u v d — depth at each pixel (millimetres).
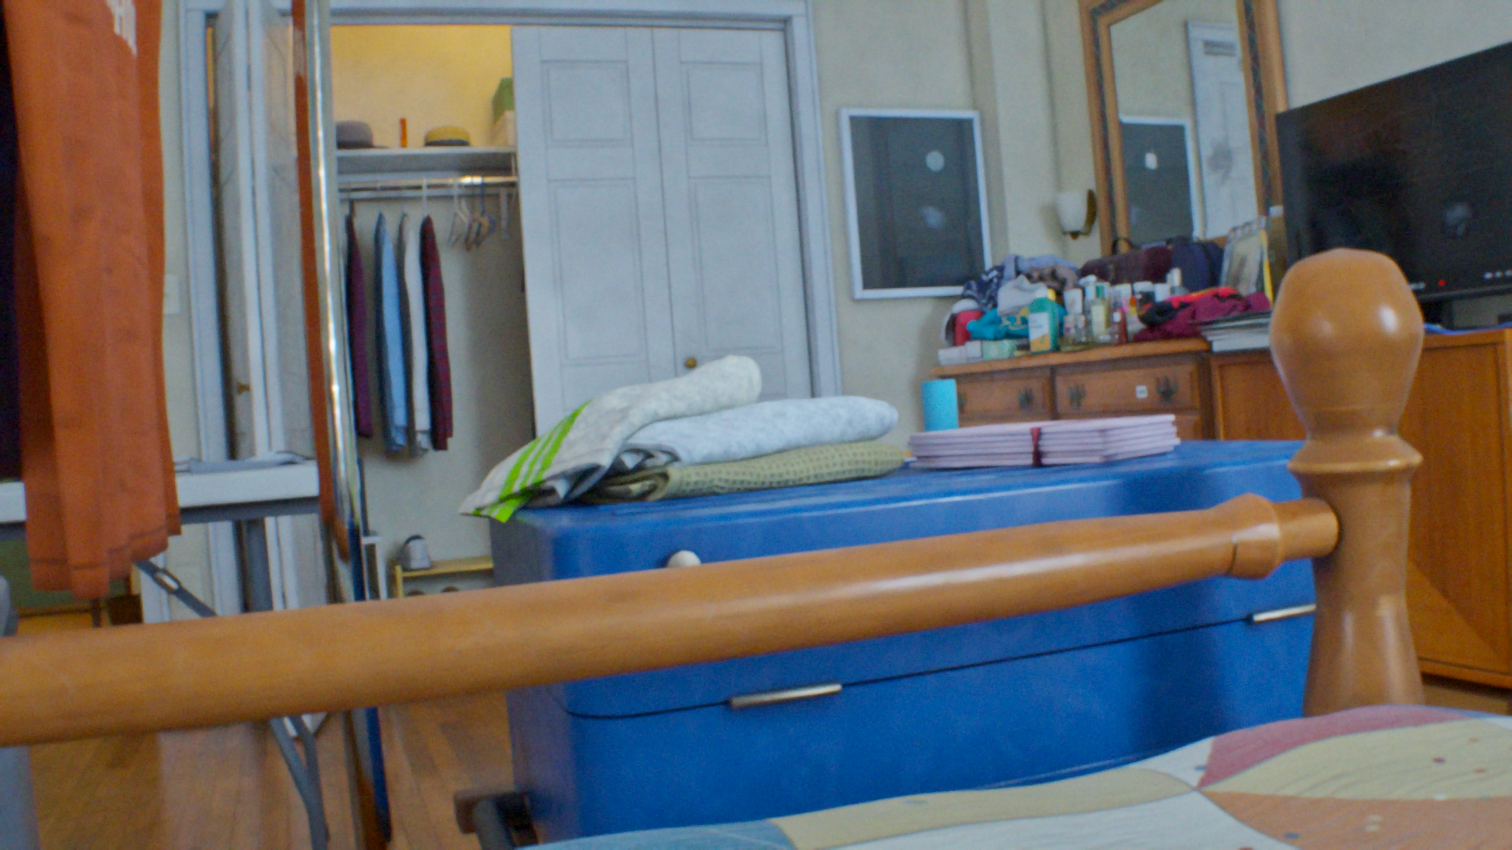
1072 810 460
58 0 562
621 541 662
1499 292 2499
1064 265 4010
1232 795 467
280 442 3319
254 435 3301
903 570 568
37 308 581
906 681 712
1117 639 756
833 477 845
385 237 3978
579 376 4007
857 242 4246
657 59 4101
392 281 3975
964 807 454
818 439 857
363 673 485
